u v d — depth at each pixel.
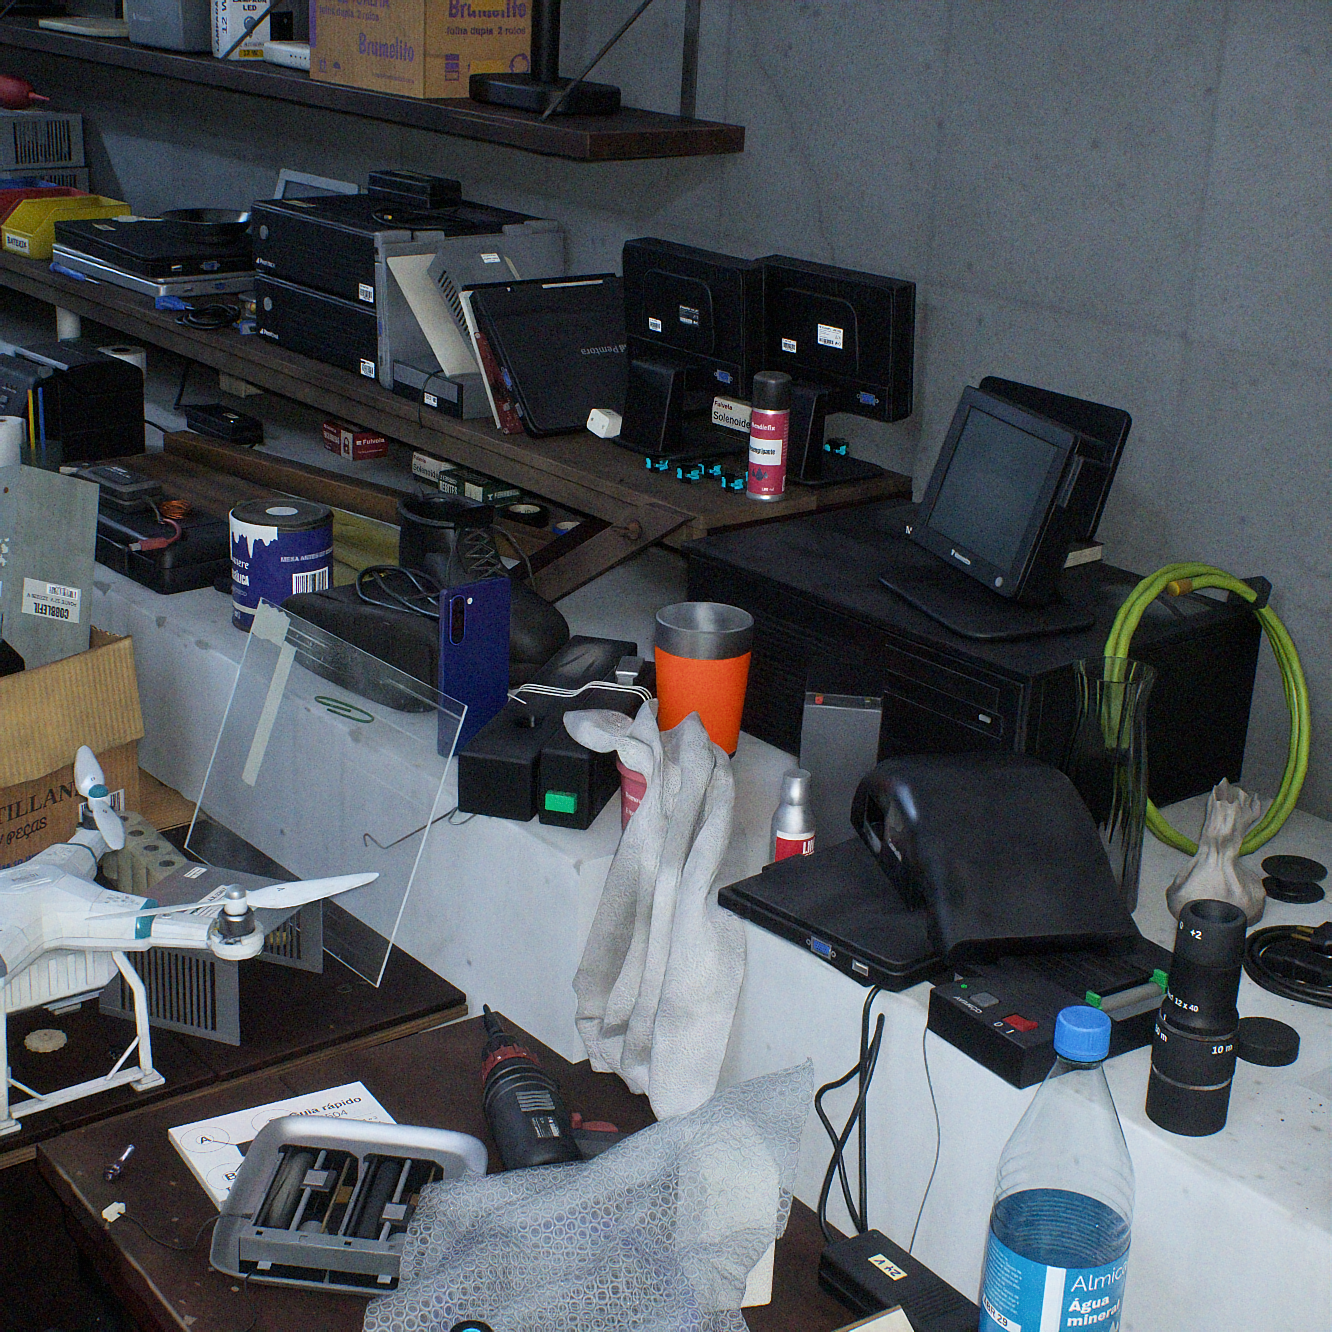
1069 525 1.855
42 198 3.427
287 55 2.849
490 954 1.976
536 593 2.284
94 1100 1.803
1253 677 2.024
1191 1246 1.465
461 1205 1.680
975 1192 1.621
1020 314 2.176
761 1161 1.558
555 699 2.029
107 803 1.944
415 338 2.594
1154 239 2.033
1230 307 1.982
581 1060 1.908
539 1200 1.677
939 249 2.245
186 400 3.354
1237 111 1.939
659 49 2.526
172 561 2.452
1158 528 2.090
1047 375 2.163
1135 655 1.898
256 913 1.947
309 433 3.194
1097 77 2.051
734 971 1.777
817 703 1.809
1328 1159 1.456
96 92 3.651
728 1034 1.777
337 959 2.056
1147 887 1.847
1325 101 1.869
